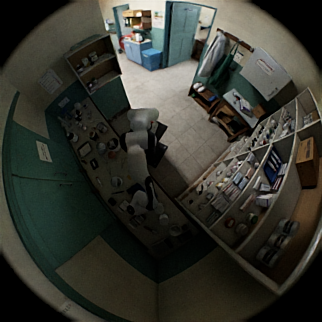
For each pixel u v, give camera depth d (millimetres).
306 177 253
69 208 524
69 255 273
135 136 612
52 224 322
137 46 1794
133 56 2266
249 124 1343
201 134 2111
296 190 300
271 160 616
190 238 952
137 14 894
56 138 892
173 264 723
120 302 210
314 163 187
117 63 938
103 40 642
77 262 294
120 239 786
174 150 2042
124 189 1035
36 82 464
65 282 123
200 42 1919
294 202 288
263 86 837
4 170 150
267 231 270
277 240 210
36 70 356
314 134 210
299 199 283
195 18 1032
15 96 248
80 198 703
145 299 315
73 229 432
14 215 127
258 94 1141
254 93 1195
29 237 143
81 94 1126
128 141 609
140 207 727
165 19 967
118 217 982
